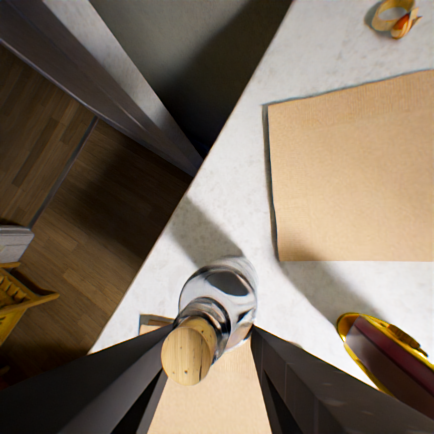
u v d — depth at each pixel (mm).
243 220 155
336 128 143
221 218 160
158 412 149
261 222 152
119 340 168
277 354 56
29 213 1204
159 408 150
